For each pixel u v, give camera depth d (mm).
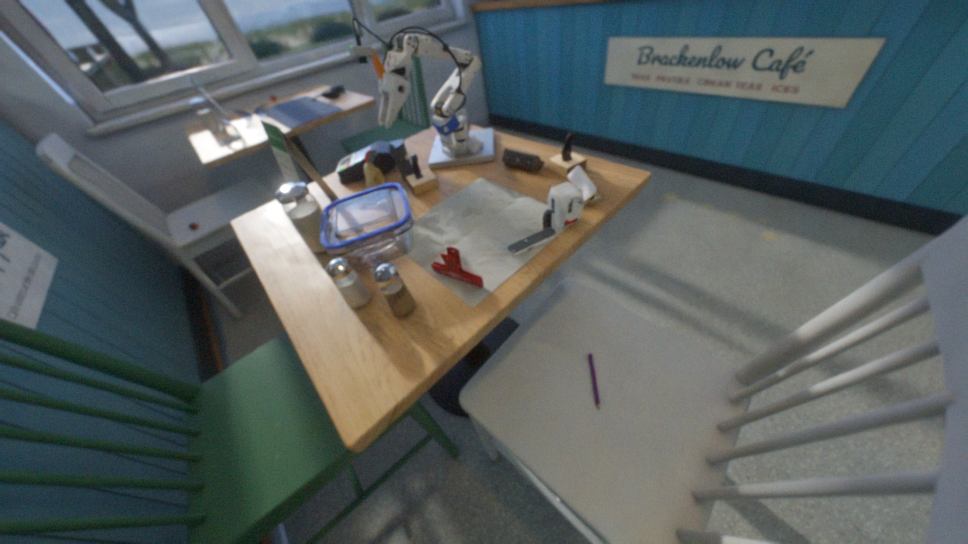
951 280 285
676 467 509
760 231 1461
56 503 534
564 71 2094
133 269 1296
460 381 1122
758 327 1126
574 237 531
